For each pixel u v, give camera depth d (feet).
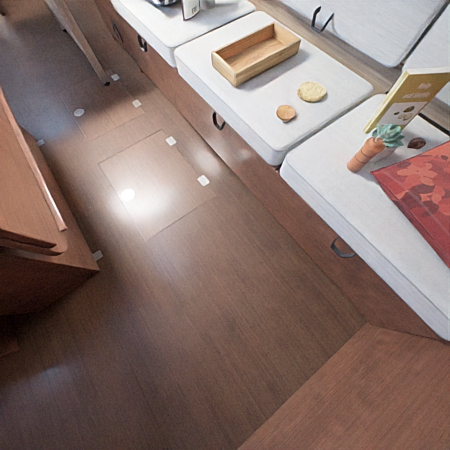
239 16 2.930
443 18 1.736
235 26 2.807
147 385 2.590
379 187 1.852
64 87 4.616
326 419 1.884
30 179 2.335
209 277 3.049
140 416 2.481
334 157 1.985
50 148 3.997
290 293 2.942
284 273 3.044
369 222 1.748
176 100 3.821
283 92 2.310
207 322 2.832
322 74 2.397
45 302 2.842
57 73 4.795
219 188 3.588
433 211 1.470
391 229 1.720
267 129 2.143
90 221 3.420
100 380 2.621
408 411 1.473
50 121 4.253
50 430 2.453
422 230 1.565
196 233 3.301
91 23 5.498
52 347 2.767
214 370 2.631
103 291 3.012
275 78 2.395
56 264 2.335
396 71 2.361
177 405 2.510
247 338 2.751
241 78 2.289
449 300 1.518
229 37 2.717
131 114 4.271
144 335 2.793
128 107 4.345
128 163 3.826
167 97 4.169
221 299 2.935
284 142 2.081
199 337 2.769
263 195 3.069
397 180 1.596
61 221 2.233
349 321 2.796
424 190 1.504
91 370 2.662
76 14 5.672
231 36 2.722
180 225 3.357
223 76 2.406
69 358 2.716
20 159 2.417
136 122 4.188
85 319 2.882
